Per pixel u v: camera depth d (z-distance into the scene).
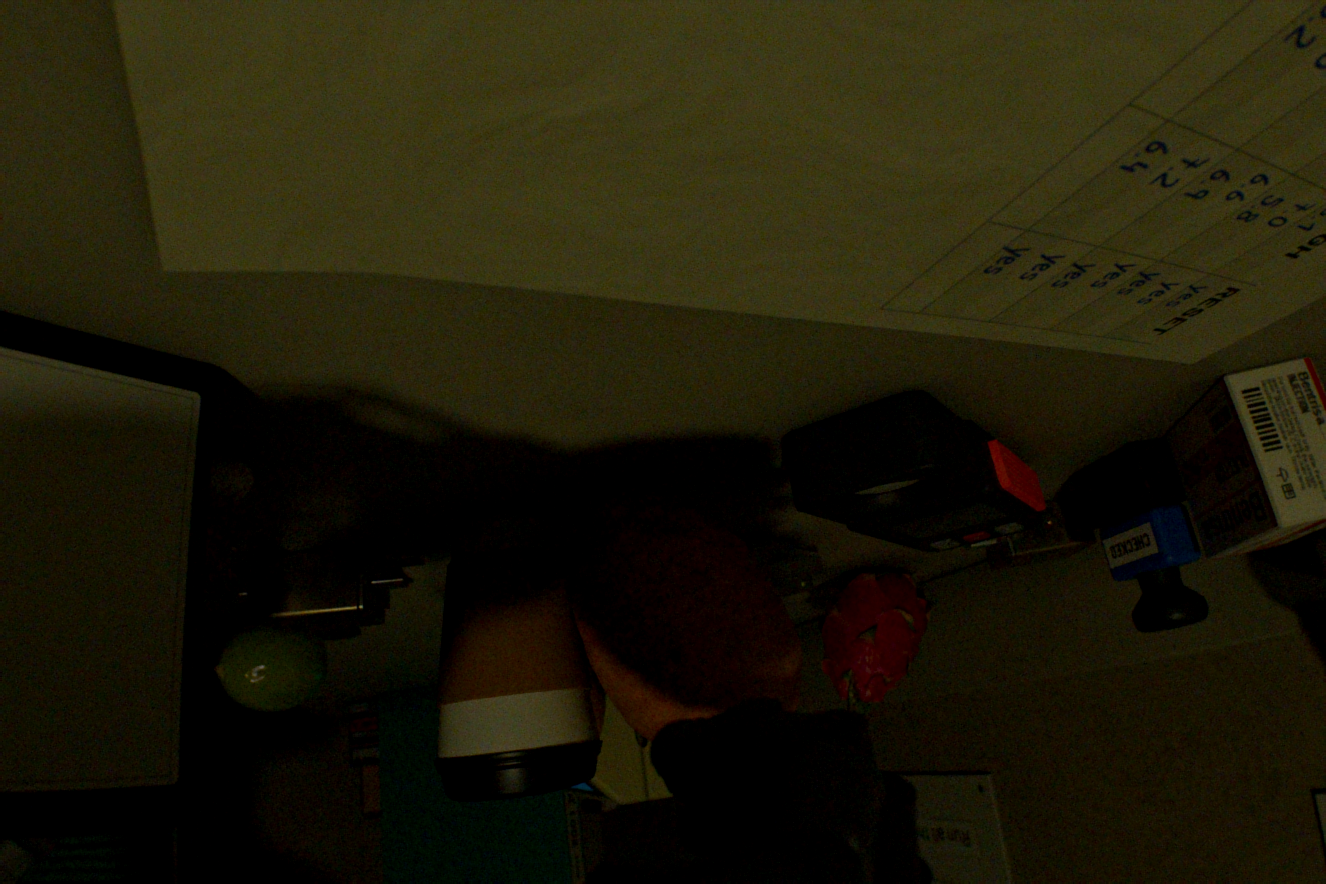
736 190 0.138
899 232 0.157
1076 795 0.548
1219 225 0.168
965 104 0.123
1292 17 0.108
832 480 0.254
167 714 0.145
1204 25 0.110
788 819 0.087
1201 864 0.446
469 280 0.154
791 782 0.096
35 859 0.168
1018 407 0.280
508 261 0.150
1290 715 0.401
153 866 1.202
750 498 0.350
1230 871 0.427
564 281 0.158
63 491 0.143
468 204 0.132
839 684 0.532
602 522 0.284
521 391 0.213
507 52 0.104
